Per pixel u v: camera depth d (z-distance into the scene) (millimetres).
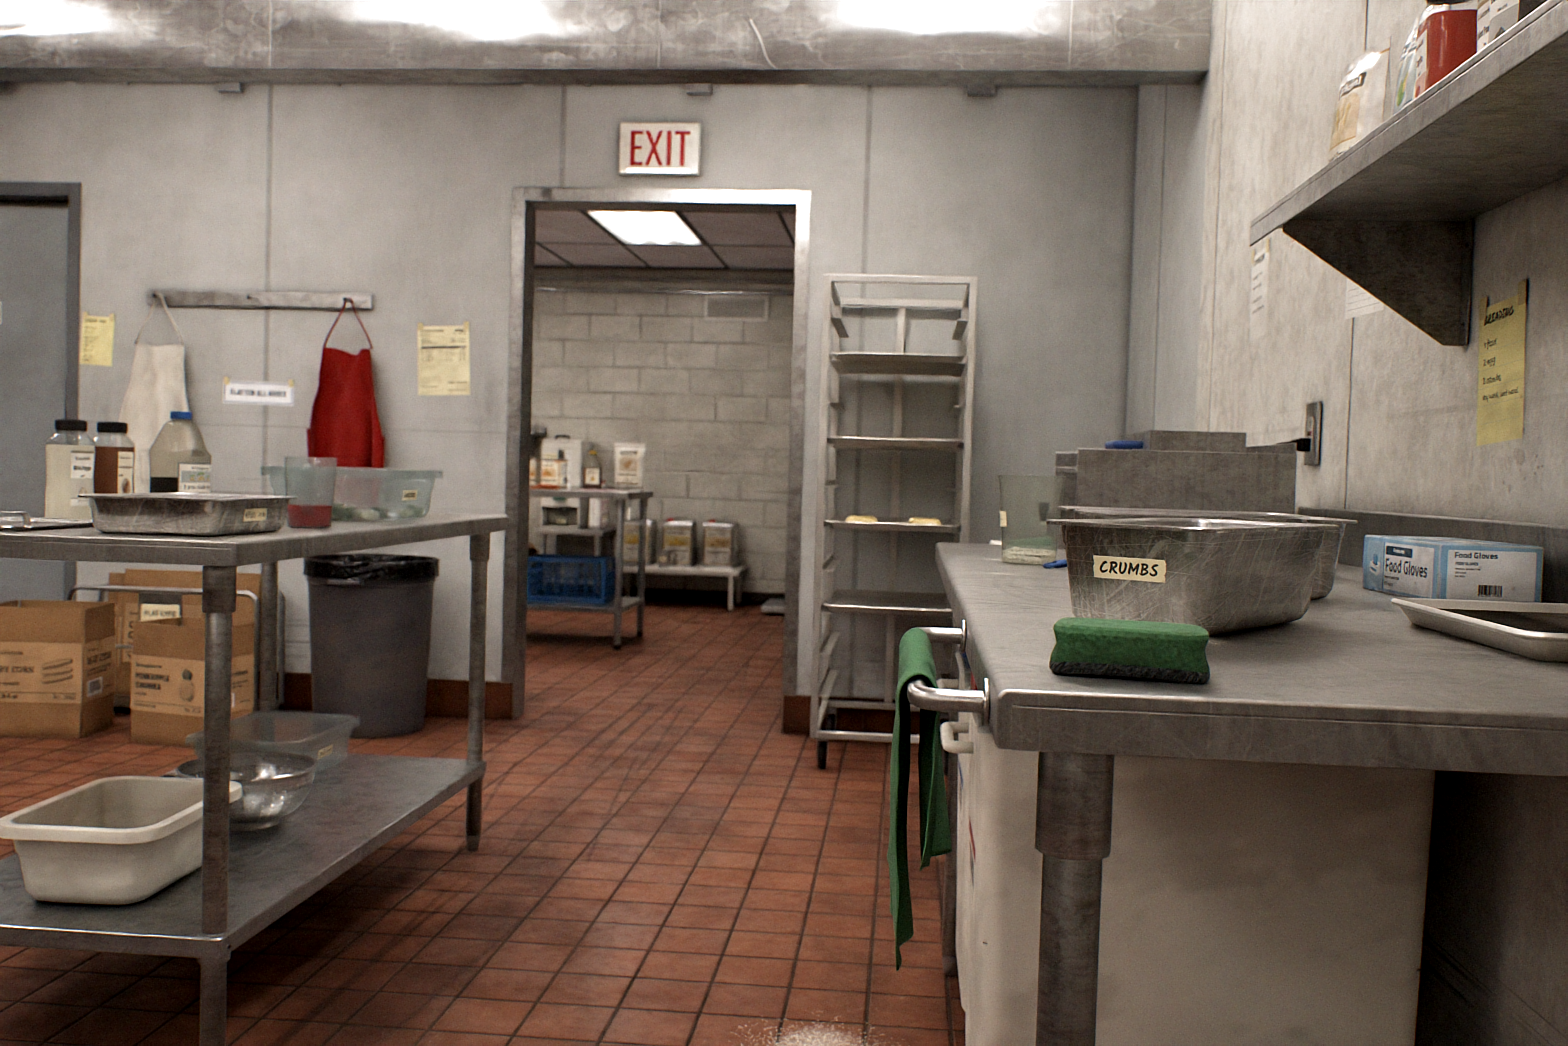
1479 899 1946
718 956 2916
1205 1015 1888
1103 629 955
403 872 3446
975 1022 1954
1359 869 1858
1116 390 5287
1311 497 2819
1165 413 4463
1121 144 5256
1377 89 1974
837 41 4059
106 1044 2393
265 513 2464
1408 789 1847
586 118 5446
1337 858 1860
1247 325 3407
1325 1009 1872
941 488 5362
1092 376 5294
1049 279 5297
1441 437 2141
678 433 10653
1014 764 1895
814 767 4820
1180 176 4340
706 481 10645
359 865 3494
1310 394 2850
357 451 5525
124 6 4260
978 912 1936
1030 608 1460
